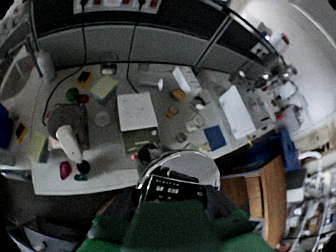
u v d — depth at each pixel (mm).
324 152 1492
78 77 578
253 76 1397
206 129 748
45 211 599
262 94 911
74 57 530
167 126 664
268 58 1038
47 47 352
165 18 523
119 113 484
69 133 309
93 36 475
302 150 3163
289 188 1494
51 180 325
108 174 458
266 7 2165
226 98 837
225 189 1083
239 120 758
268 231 482
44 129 393
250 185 773
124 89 662
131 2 374
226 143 763
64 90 513
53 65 481
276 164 802
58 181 342
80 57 555
